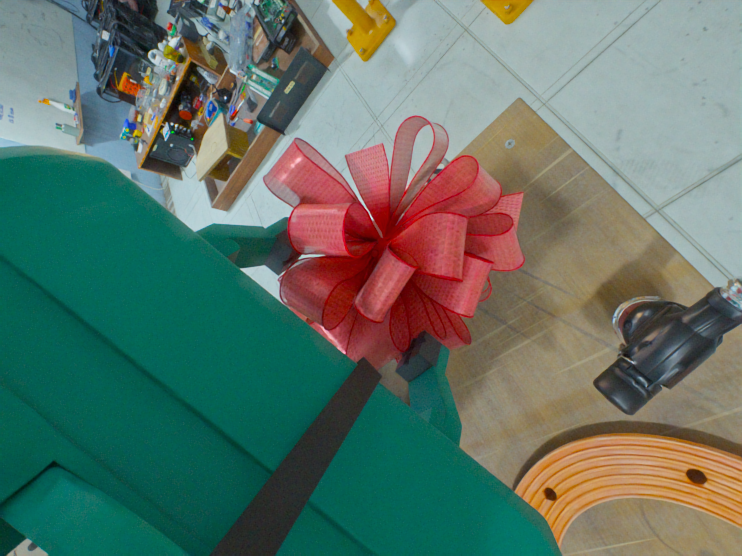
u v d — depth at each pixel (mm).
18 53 2834
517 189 328
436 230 124
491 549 84
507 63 1174
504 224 143
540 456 298
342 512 71
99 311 70
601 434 272
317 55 1690
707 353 153
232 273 95
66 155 89
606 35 996
